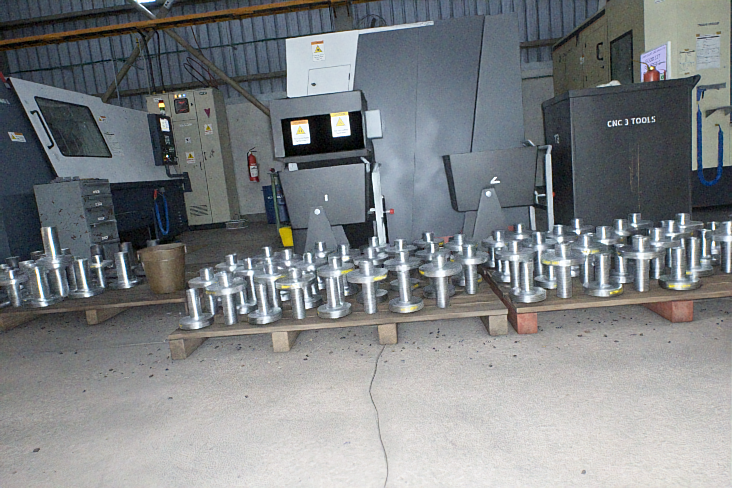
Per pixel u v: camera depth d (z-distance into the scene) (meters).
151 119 5.932
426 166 3.841
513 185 2.920
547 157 2.836
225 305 2.084
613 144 2.767
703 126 4.311
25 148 4.137
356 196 2.893
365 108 2.980
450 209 3.882
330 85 3.786
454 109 3.758
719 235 2.057
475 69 3.701
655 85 2.697
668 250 2.278
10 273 2.889
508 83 3.670
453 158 2.898
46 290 2.909
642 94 2.715
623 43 6.585
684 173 2.767
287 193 2.911
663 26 4.133
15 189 3.853
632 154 2.769
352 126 2.660
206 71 7.791
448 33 3.673
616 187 2.804
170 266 2.847
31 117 4.294
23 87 4.346
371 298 2.039
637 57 4.411
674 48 4.101
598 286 1.974
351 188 2.882
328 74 3.773
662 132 2.740
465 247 2.160
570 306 1.907
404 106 3.779
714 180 4.313
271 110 2.674
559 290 1.994
